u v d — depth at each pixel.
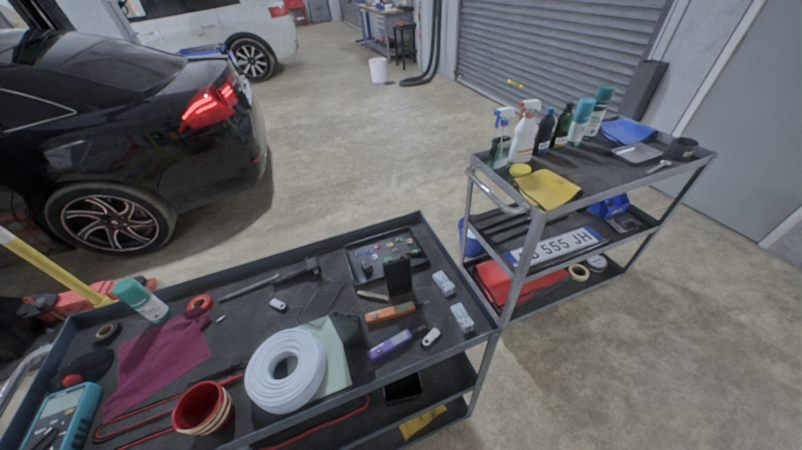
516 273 1.208
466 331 0.716
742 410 1.279
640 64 2.150
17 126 1.636
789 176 1.722
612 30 2.416
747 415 1.265
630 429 1.258
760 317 1.578
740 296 1.676
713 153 1.147
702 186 2.135
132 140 1.818
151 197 2.071
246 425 0.605
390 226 1.022
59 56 3.000
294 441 0.894
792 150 1.681
